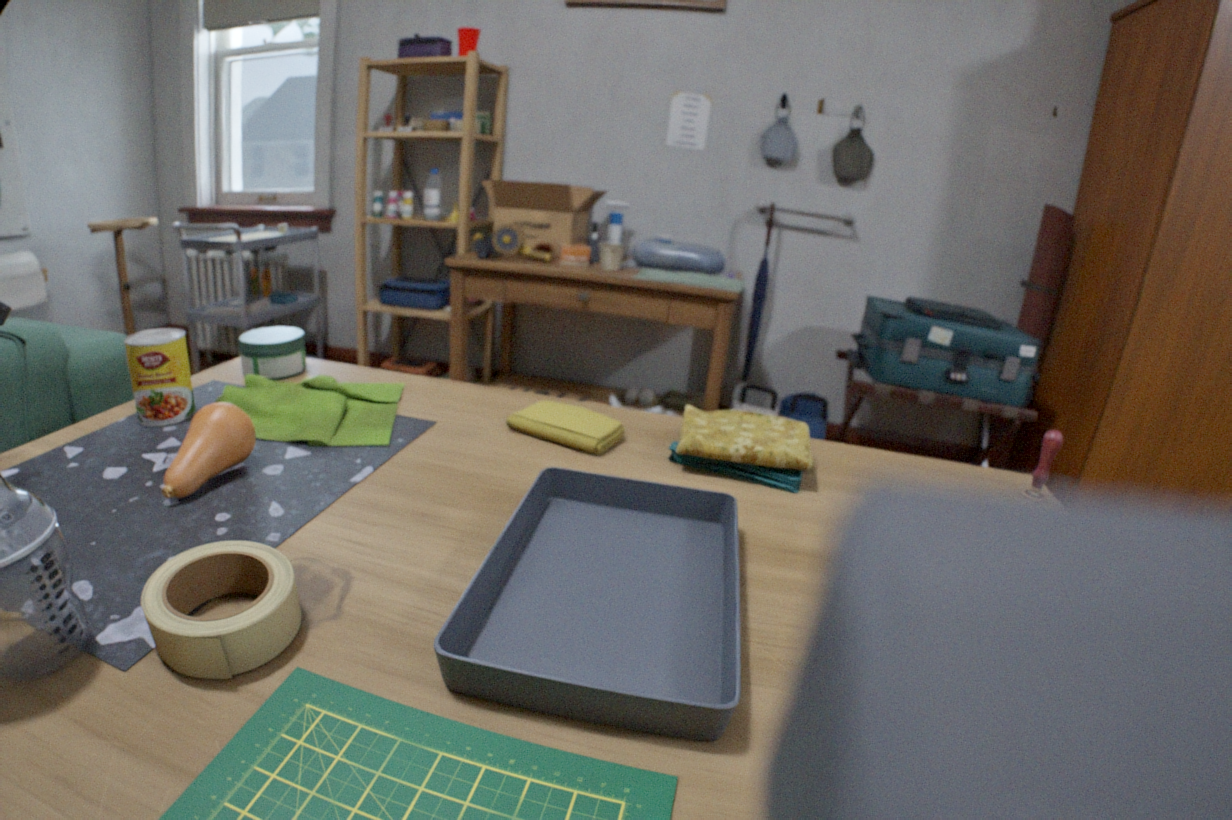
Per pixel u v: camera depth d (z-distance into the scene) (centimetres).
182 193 278.9
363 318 243.4
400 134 212.3
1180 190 142.1
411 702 33.7
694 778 30.8
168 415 63.3
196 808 24.2
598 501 57.3
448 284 245.3
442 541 49.9
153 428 62.3
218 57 258.8
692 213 235.0
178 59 252.5
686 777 30.9
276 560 38.7
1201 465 166.7
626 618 42.7
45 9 199.2
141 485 50.8
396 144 241.7
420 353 281.4
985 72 192.0
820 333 240.9
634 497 56.7
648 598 45.1
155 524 45.6
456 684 34.4
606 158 233.9
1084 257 189.5
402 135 212.3
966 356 178.6
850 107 208.2
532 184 207.7
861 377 243.4
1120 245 166.9
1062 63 183.9
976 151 203.1
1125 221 164.5
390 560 46.6
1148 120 153.0
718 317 191.6
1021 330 206.9
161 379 61.5
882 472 71.0
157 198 283.0
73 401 81.8
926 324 179.4
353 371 87.2
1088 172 188.2
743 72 211.8
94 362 83.1
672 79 218.0
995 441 194.4
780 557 52.4
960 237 215.7
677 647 40.3
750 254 235.9
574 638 40.3
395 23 228.8
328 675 34.6
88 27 219.6
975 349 178.4
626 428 76.5
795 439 68.9
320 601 40.8
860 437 250.2
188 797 24.6
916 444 246.3
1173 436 166.1
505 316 257.5
